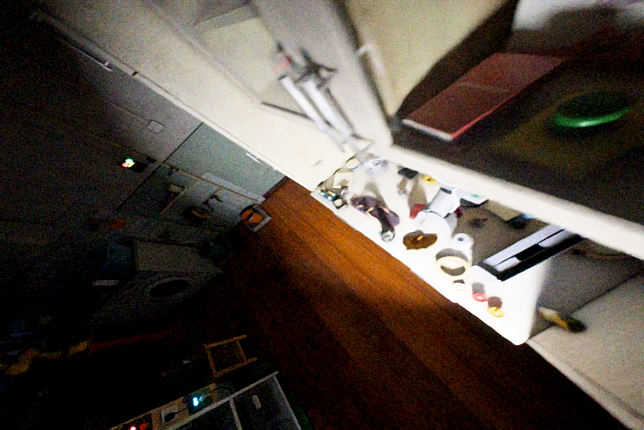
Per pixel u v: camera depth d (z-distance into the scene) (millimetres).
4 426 2259
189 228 2471
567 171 237
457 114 302
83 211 1777
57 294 2233
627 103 206
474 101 297
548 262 633
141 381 2487
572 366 392
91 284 1766
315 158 1057
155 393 1645
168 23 497
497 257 575
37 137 1344
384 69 301
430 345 1330
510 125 316
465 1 287
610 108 210
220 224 2685
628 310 437
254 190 2558
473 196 743
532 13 277
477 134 308
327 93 316
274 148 897
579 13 253
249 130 787
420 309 1434
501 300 649
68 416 2512
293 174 1061
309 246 2101
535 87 281
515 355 1139
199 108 657
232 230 2828
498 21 342
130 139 1590
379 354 1443
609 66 280
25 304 2133
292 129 873
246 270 2393
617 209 226
